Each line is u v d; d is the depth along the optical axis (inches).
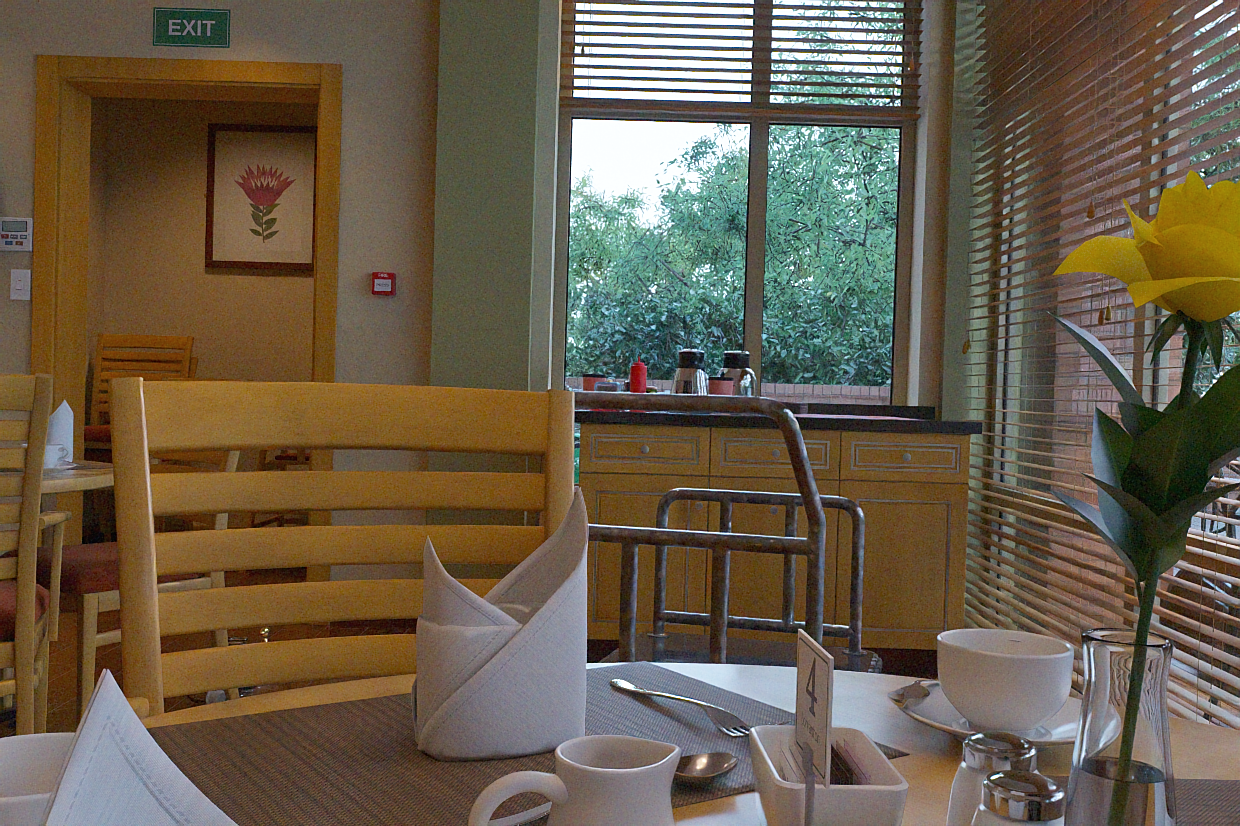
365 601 47.83
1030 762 22.55
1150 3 119.35
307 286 252.17
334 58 179.92
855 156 541.36
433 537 49.07
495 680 29.26
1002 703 31.09
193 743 30.05
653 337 648.26
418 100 180.01
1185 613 162.93
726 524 123.31
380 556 48.32
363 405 49.43
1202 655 160.51
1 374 88.94
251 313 252.30
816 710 20.10
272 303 252.25
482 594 49.02
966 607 178.95
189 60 179.35
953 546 157.36
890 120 187.15
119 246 252.10
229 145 251.22
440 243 176.50
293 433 47.93
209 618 44.79
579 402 83.87
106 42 179.96
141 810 11.05
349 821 25.03
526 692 29.64
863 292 767.43
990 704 31.24
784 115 183.58
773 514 156.45
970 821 22.54
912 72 187.00
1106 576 124.36
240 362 252.51
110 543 130.69
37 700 107.16
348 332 180.72
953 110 177.50
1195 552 106.09
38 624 100.38
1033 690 30.93
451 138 176.19
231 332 252.39
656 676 38.52
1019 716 31.20
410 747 30.24
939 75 179.76
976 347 178.18
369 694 35.41
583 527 31.69
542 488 50.22
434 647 29.47
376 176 180.25
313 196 250.73
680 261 1001.02
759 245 187.54
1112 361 16.72
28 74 180.08
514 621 29.72
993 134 177.56
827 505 120.36
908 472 157.18
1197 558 114.29
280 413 47.88
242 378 252.58
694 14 182.87
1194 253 14.98
